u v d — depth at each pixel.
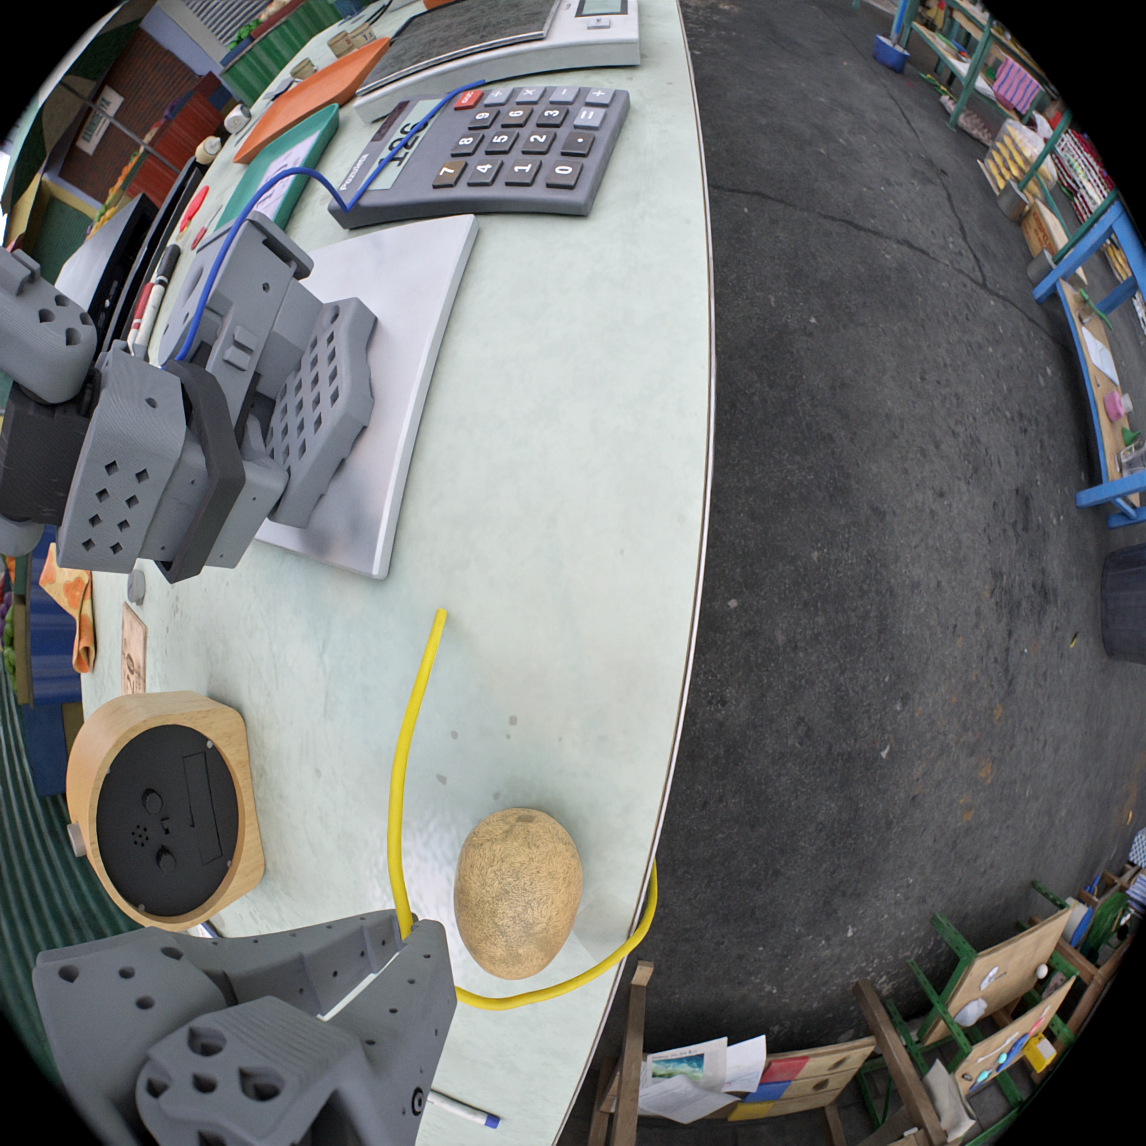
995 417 0.668
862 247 0.788
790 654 0.826
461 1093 0.135
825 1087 0.460
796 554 0.833
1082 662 0.506
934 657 0.723
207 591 0.183
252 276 0.100
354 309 0.135
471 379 0.149
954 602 0.712
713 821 0.842
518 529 0.141
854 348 0.803
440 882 0.142
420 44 0.147
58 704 0.952
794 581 0.832
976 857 0.608
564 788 0.133
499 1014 0.133
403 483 0.150
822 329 0.826
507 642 0.140
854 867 0.736
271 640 0.167
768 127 0.857
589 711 0.133
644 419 0.134
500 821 0.113
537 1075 0.127
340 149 0.190
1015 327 0.614
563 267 0.143
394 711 0.149
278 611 0.166
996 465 0.672
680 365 0.131
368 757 0.151
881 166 0.746
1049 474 0.590
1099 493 0.407
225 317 0.098
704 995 0.798
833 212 0.809
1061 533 0.571
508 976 0.090
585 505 0.137
